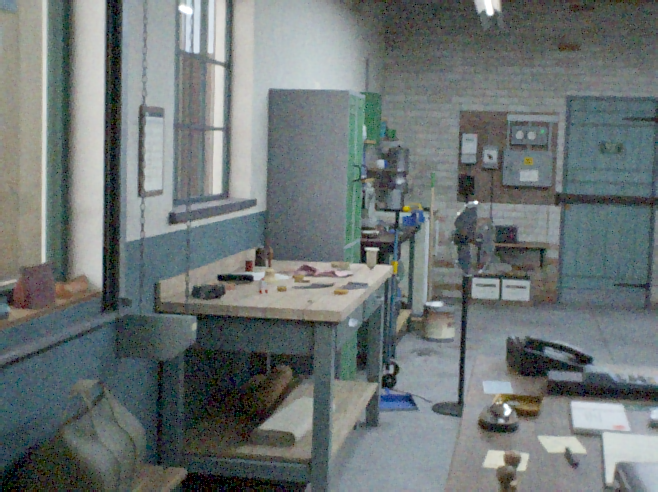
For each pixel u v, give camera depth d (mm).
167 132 4341
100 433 3083
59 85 3633
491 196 10720
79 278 3681
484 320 9537
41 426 3299
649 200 10451
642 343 8605
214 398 5208
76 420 3020
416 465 5111
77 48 3668
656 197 10437
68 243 3735
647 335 8995
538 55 10577
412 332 8805
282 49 6313
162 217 4328
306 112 5996
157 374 4355
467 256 6014
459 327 9121
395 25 10801
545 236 10717
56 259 3689
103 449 3003
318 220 6037
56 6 3611
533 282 10780
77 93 3682
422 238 9838
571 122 10575
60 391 3426
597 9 10442
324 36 7599
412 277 8762
